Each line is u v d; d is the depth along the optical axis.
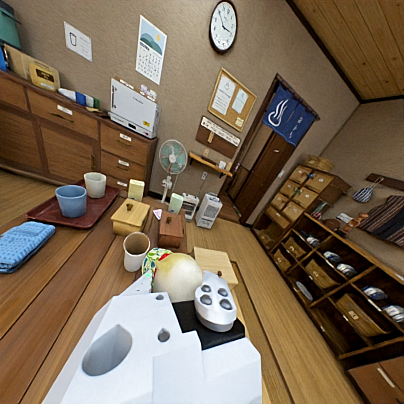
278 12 1.140
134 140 1.119
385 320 1.133
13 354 0.167
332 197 1.601
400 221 1.143
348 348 1.196
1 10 0.827
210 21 1.082
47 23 0.989
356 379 0.975
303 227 1.785
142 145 1.149
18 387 0.152
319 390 0.886
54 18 0.982
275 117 1.525
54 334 0.192
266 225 2.513
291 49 1.283
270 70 1.345
